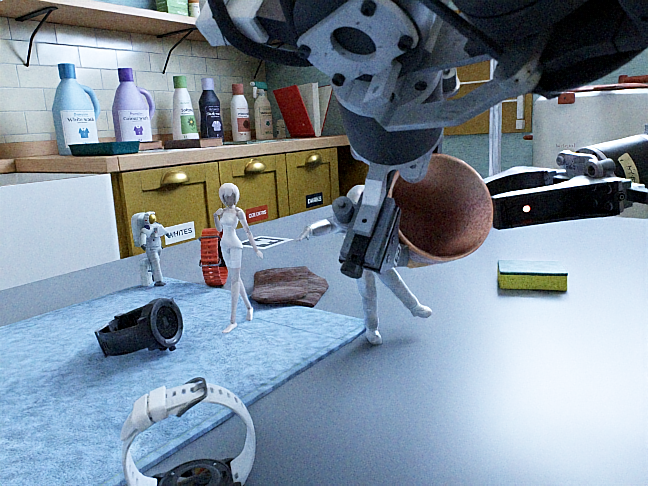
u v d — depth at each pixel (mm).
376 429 372
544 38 154
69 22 1792
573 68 163
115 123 1800
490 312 582
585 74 158
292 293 641
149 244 732
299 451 352
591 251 810
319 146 2047
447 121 175
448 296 642
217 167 1631
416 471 326
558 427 363
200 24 250
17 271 1151
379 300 642
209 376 459
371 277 508
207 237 705
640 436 348
